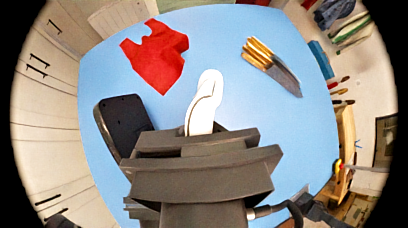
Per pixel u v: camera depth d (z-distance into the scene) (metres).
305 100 0.469
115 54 0.432
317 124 0.460
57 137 0.283
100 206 0.389
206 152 0.070
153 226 0.150
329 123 0.471
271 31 0.508
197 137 0.077
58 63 0.307
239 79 0.452
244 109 0.438
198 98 0.090
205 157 0.064
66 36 0.322
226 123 0.427
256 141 0.076
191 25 0.473
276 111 0.447
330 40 0.511
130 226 0.337
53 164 0.202
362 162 0.332
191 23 0.474
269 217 0.387
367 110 0.308
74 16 0.323
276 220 0.385
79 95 0.395
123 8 0.673
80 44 0.525
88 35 0.619
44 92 0.208
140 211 0.162
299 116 0.455
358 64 0.306
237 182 0.053
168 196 0.050
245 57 0.451
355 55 0.304
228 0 0.881
